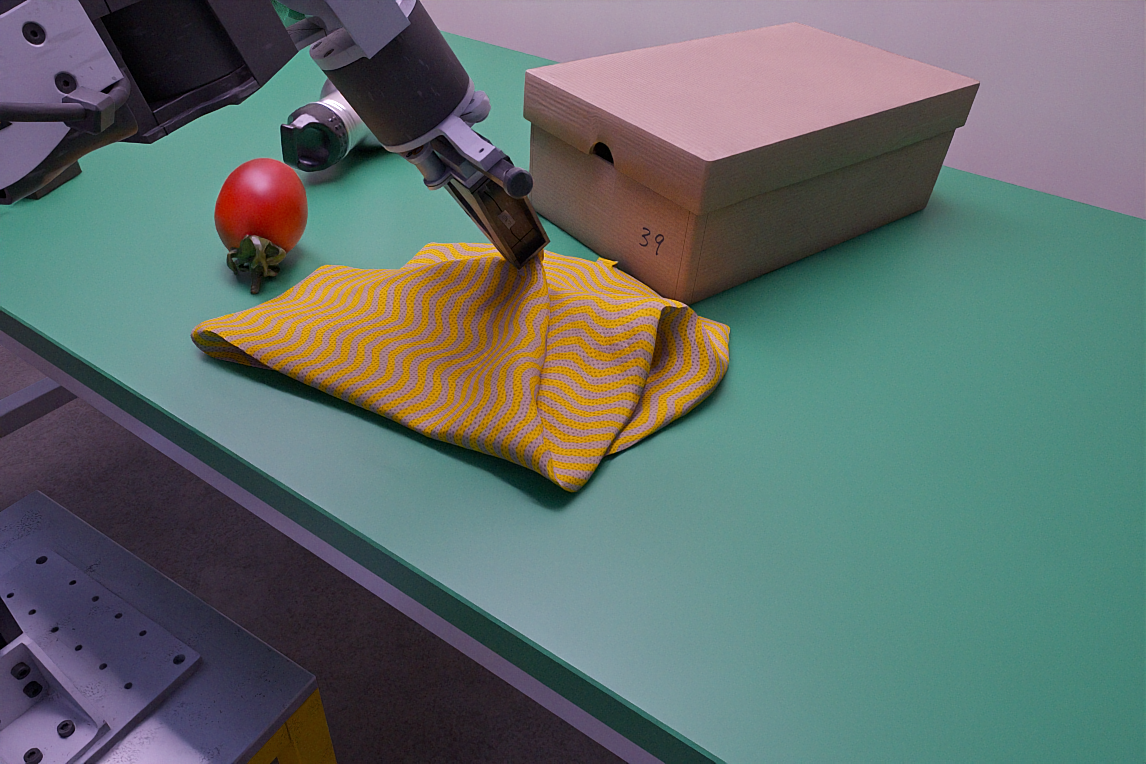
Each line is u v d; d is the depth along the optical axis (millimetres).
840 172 556
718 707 304
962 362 497
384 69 352
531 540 363
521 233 455
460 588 340
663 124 493
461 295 473
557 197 589
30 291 493
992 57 743
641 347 425
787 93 558
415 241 573
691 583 349
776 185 509
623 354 427
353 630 1197
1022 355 508
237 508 1369
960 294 564
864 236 626
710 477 402
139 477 1411
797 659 323
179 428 415
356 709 1100
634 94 535
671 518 379
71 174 614
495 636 335
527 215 445
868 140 548
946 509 395
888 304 547
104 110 230
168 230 563
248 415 417
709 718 300
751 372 475
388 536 359
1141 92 694
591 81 550
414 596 359
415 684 1135
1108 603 356
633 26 925
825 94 560
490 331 457
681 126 493
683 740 294
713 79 572
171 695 606
